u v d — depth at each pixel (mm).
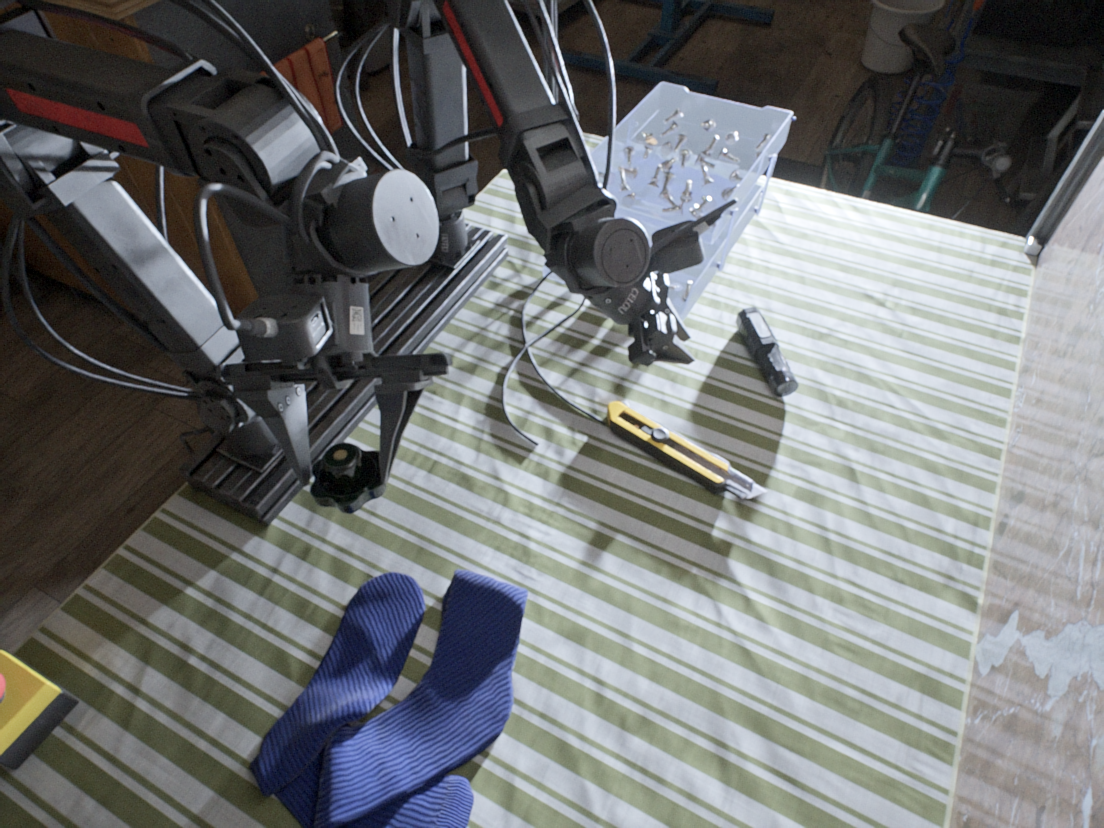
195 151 459
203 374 709
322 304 453
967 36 2377
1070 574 559
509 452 862
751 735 649
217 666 703
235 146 442
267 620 732
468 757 638
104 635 727
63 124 501
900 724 652
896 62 3191
